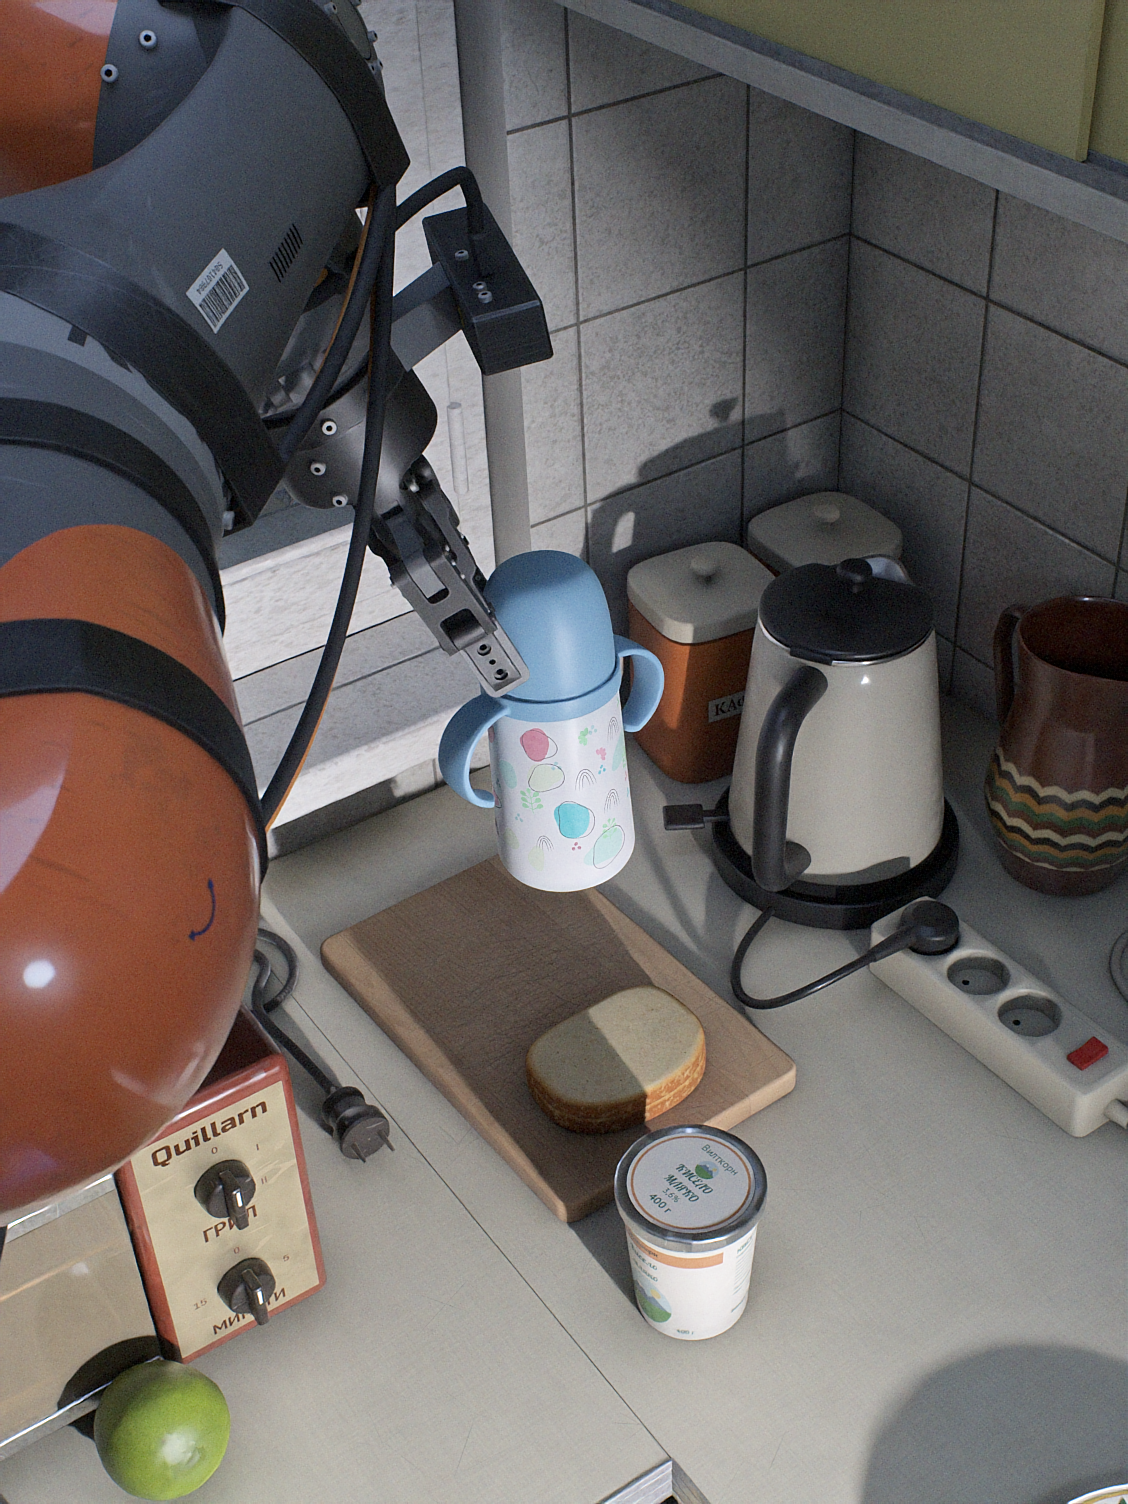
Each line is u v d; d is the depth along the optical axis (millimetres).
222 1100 1022
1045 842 1377
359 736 1391
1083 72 874
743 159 1419
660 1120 1246
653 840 1490
